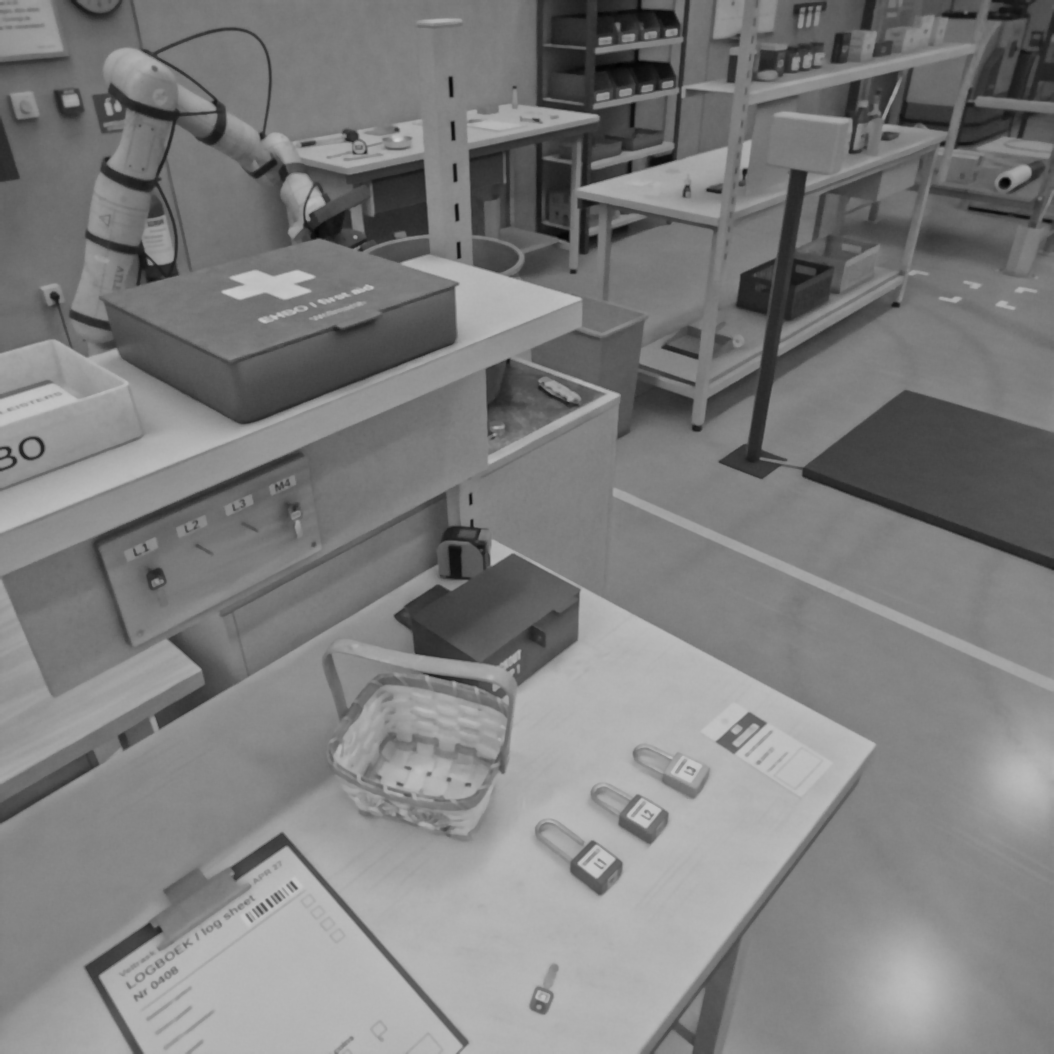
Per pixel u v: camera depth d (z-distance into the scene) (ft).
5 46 11.069
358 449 3.714
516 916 2.960
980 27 13.625
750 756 3.525
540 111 16.792
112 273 5.190
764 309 14.038
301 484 3.505
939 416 12.161
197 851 3.182
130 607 3.137
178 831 3.254
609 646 4.084
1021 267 17.405
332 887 3.046
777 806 3.325
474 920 2.949
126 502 2.309
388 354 2.831
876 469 10.967
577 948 2.864
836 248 15.873
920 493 10.487
